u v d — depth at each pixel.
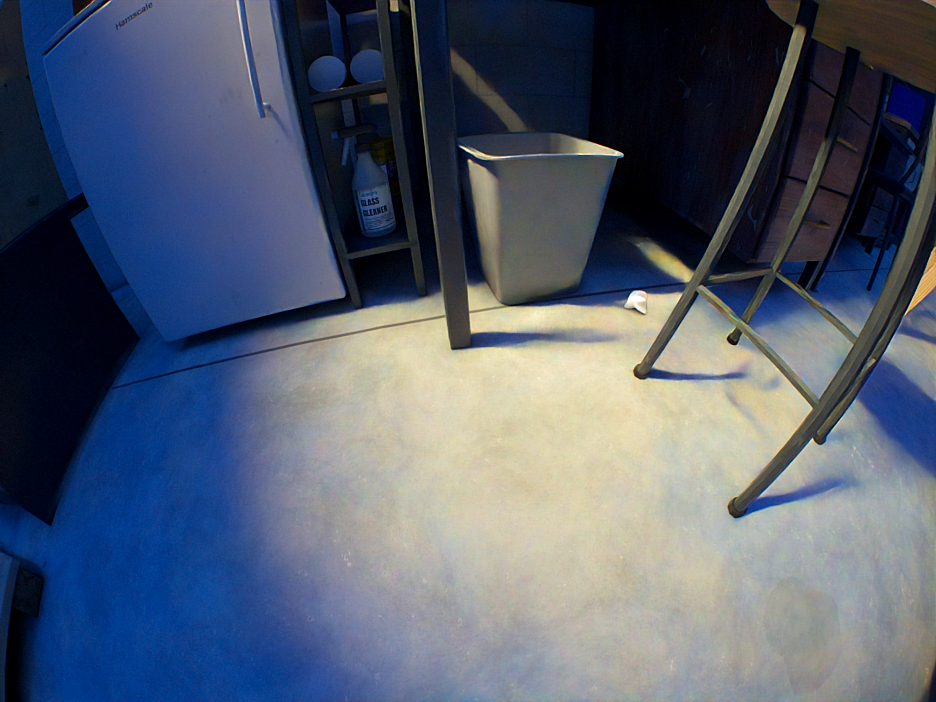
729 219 0.318
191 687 0.199
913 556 0.191
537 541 0.374
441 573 0.351
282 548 0.365
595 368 0.573
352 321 0.703
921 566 0.169
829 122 0.224
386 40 0.377
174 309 0.586
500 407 0.525
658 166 0.830
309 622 0.298
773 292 0.741
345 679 0.253
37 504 0.271
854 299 0.731
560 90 1.042
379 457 0.469
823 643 0.187
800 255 0.605
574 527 0.383
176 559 0.327
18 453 0.253
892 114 0.611
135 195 0.393
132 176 0.367
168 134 0.352
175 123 0.345
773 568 0.289
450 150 0.377
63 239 0.410
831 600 0.223
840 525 0.294
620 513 0.389
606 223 1.030
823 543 0.286
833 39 0.137
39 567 0.217
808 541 0.297
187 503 0.396
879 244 1.287
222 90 0.343
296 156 0.468
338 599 0.323
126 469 0.425
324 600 0.321
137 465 0.435
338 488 0.433
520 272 0.645
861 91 0.271
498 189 0.504
